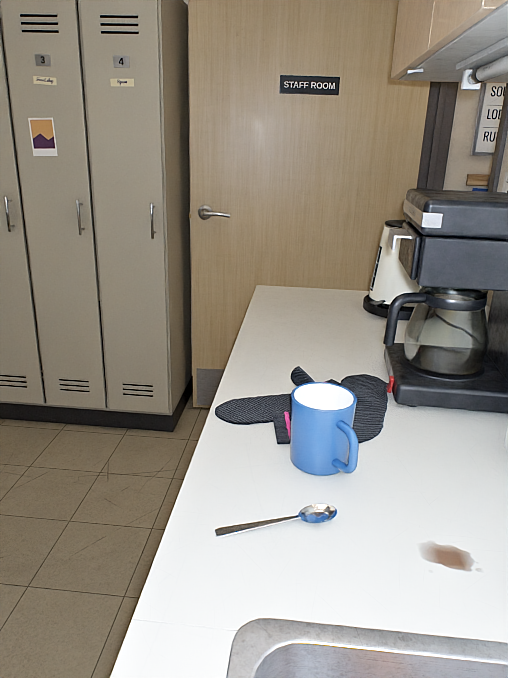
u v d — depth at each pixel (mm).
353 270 2500
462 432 781
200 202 2399
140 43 1942
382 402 852
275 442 740
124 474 2209
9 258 2277
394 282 1263
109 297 2294
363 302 1355
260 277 2516
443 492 644
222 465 684
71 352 2403
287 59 2196
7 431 2500
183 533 564
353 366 1001
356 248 2464
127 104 2018
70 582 1668
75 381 2451
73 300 2315
